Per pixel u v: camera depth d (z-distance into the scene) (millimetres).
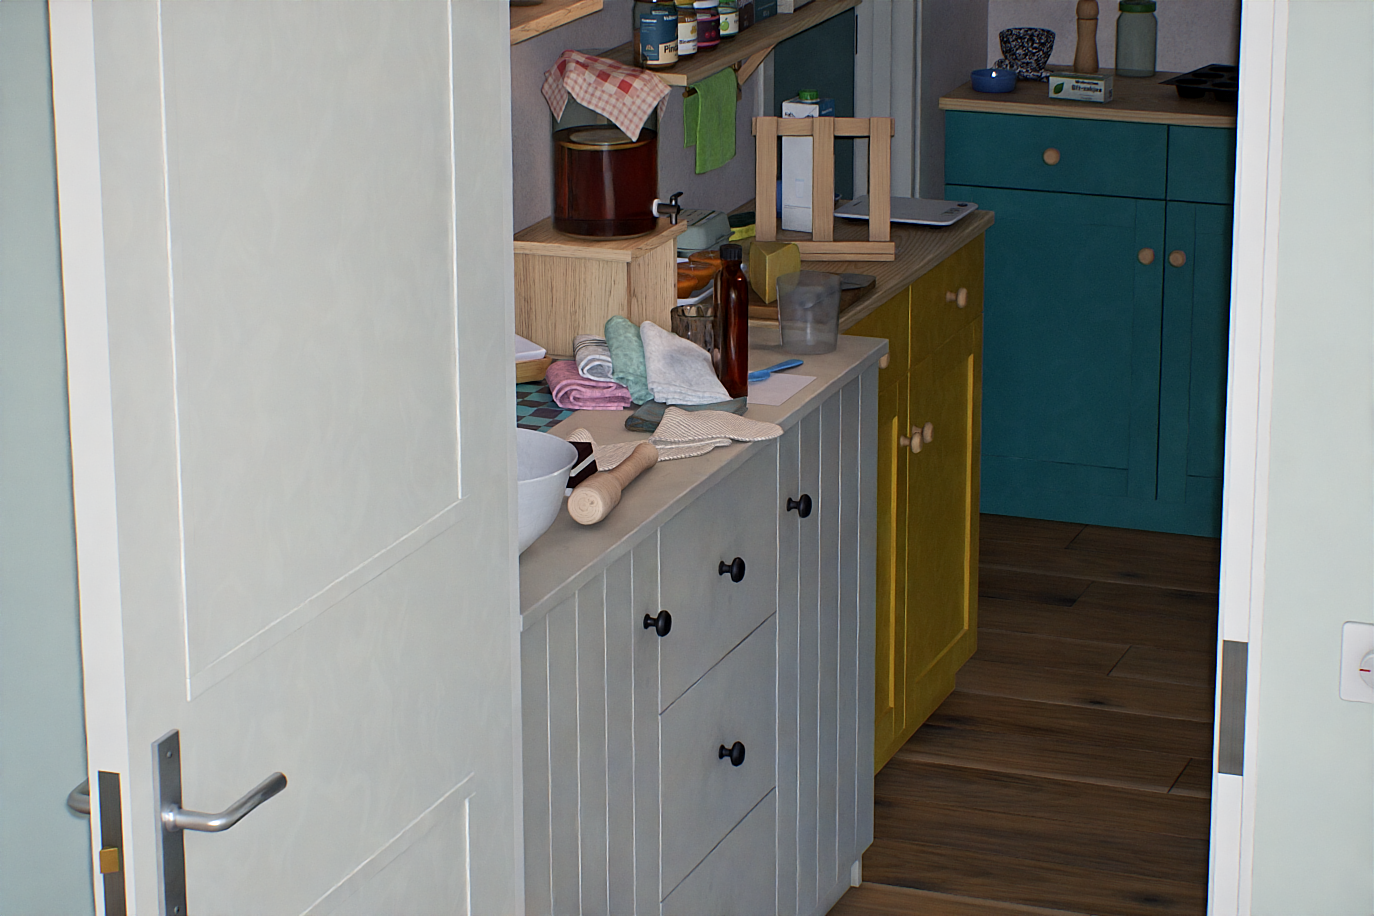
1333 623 3573
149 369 3104
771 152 6075
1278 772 3634
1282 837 3651
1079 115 7330
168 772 3191
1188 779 6198
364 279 3483
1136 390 7450
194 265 3162
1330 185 3462
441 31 3593
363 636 3557
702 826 4975
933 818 6033
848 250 6015
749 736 5125
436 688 3734
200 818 3188
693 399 5130
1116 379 7469
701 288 5807
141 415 3099
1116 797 6119
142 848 3174
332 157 3394
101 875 3177
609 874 4658
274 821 3412
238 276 3240
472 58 3669
